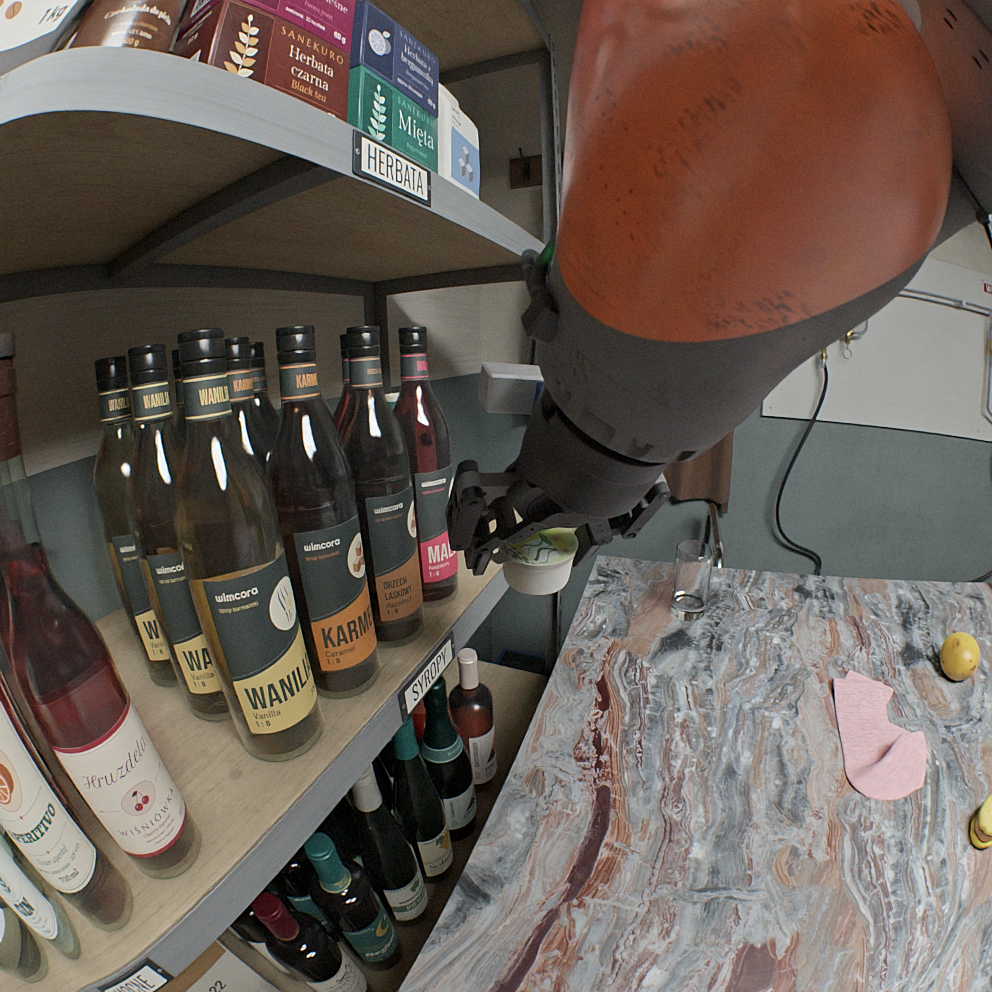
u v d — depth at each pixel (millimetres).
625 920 276
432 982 226
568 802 405
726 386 137
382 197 415
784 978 176
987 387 911
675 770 430
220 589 252
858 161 67
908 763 338
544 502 259
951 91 64
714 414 150
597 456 197
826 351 1090
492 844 361
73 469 419
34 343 342
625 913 282
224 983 236
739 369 130
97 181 212
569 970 236
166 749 284
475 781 708
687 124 82
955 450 1022
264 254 578
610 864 332
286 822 252
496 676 1062
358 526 370
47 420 377
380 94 315
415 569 453
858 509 1204
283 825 249
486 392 281
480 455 1616
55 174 165
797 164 73
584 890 309
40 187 166
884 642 570
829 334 117
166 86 133
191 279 550
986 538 1013
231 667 267
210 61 166
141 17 101
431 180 373
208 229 359
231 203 313
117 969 67
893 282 97
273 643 280
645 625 706
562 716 527
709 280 107
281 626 286
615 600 786
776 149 73
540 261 178
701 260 104
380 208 451
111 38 92
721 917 259
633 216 109
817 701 489
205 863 197
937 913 129
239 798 257
